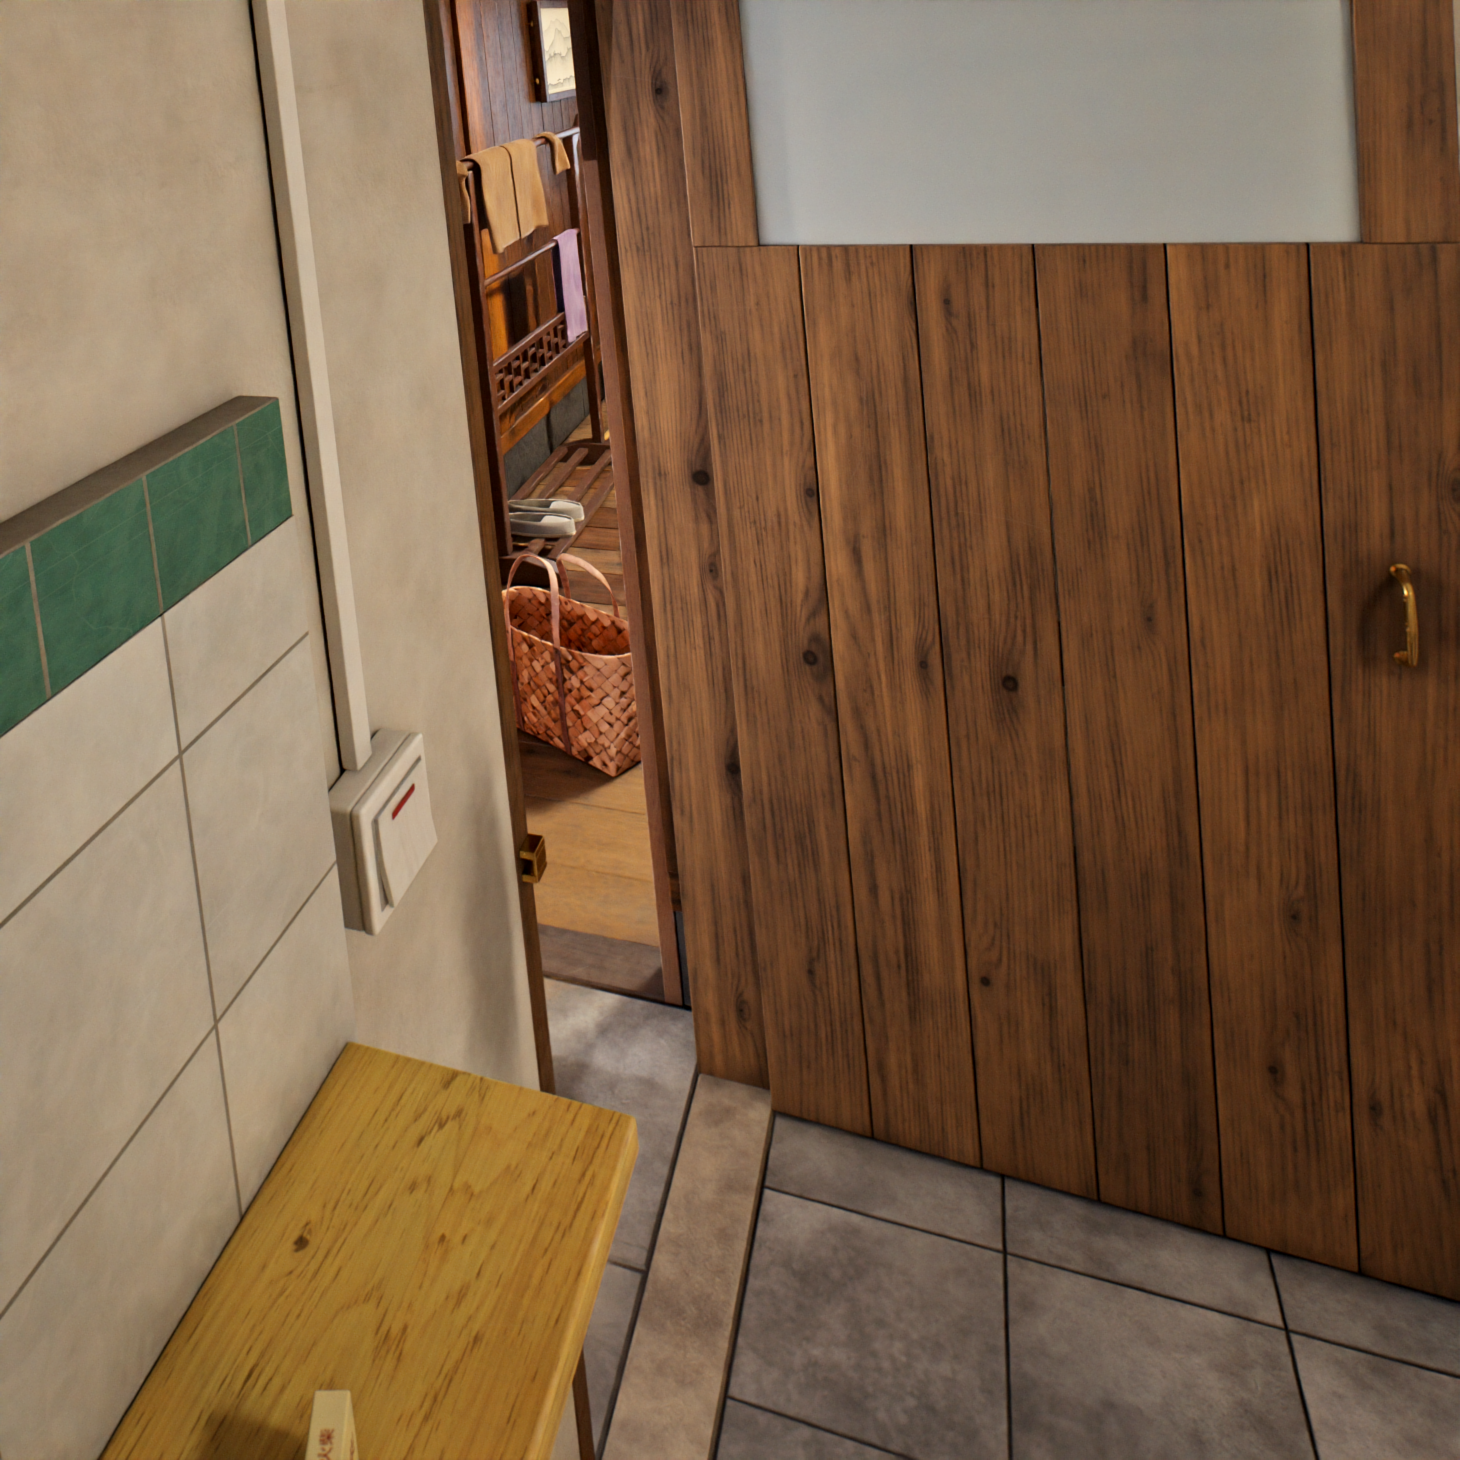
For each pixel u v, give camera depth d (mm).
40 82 553
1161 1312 1542
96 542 525
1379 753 1483
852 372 1682
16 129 538
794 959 1816
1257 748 1535
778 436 1734
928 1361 1508
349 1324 532
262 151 721
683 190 1789
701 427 1820
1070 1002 1663
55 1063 483
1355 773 1496
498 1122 626
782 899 1812
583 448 4721
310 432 733
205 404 652
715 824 1883
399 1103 642
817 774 1768
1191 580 1543
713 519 1829
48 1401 468
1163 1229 1645
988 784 1673
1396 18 1392
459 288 969
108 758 523
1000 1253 1632
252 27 719
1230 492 1515
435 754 879
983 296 1603
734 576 1784
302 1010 647
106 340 583
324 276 778
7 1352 451
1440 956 1482
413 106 917
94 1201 497
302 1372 514
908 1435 1431
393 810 738
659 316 1824
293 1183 601
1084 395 1568
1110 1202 1673
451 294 959
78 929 500
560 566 2999
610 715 2741
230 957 592
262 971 616
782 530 1747
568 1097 1922
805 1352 1529
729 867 1883
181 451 585
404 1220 577
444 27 4168
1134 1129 1649
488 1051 928
